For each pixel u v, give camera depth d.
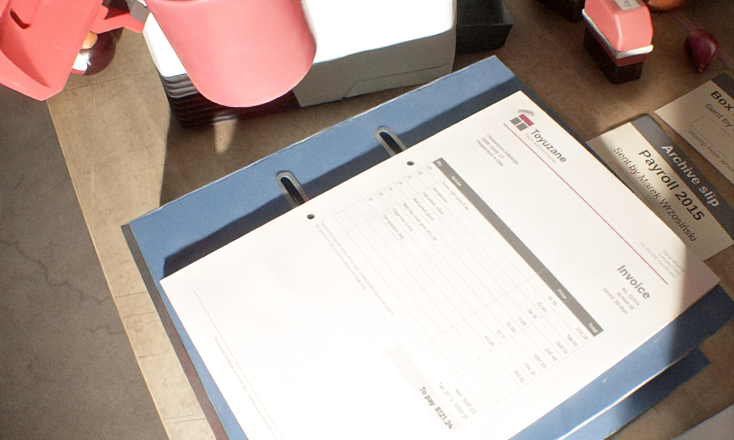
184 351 0.470
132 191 0.656
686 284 0.455
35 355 1.452
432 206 0.512
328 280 0.486
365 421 0.427
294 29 0.407
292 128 0.680
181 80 0.643
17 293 1.548
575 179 0.514
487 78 0.587
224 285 0.491
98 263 1.574
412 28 0.637
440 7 0.624
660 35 0.713
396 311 0.467
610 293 0.458
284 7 0.388
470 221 0.502
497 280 0.473
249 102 0.435
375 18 0.623
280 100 0.679
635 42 0.633
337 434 0.423
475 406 0.425
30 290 1.550
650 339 0.441
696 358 0.506
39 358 1.447
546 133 0.541
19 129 1.860
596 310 0.452
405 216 0.509
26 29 0.317
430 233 0.499
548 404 0.420
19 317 1.511
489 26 0.687
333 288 0.482
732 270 0.547
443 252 0.489
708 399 0.488
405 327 0.460
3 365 1.444
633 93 0.667
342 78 0.670
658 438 0.477
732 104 0.649
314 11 0.607
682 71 0.680
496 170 0.525
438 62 0.673
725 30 0.712
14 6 0.308
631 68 0.667
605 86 0.675
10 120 1.886
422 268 0.484
